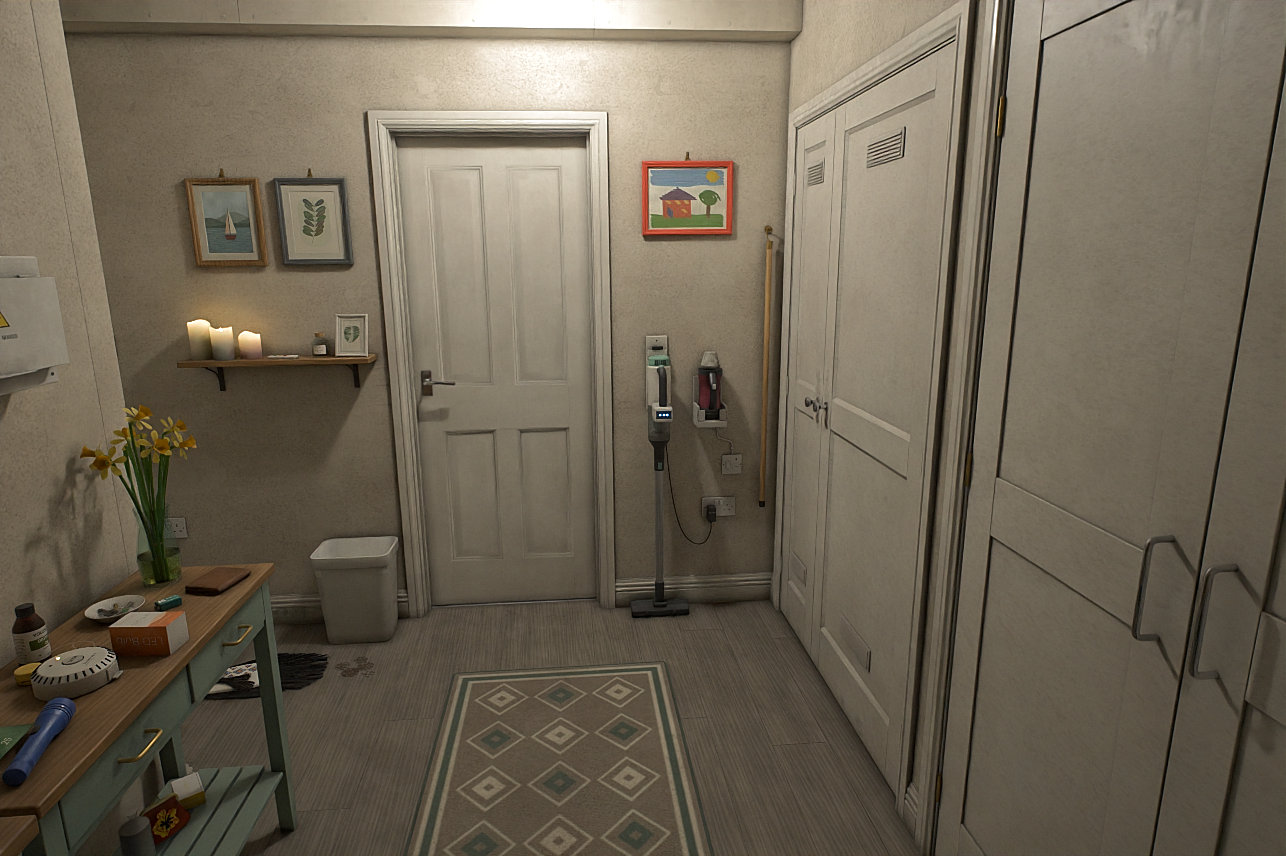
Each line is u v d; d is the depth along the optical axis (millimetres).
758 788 2104
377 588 2878
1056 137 1312
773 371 3054
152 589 1704
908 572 1929
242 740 2344
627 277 2920
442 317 2978
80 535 1642
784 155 2870
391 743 2320
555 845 1901
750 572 3243
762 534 3209
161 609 1591
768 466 3143
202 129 2674
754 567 3240
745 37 2719
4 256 1340
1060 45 1294
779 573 3127
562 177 2892
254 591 1731
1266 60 911
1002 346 1484
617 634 2980
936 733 1781
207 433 2911
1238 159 953
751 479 3149
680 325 2979
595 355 2975
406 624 3083
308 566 3064
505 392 3057
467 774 2169
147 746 1257
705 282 2950
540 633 2995
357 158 2740
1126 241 1155
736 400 3068
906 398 1935
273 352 2865
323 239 2786
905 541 1941
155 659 1401
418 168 2839
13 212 1471
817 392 2599
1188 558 1049
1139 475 1143
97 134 2648
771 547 3226
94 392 1704
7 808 1021
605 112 2764
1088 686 1271
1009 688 1505
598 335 2947
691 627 3029
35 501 1507
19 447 1468
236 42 2623
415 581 3101
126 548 1808
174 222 2733
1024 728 1458
